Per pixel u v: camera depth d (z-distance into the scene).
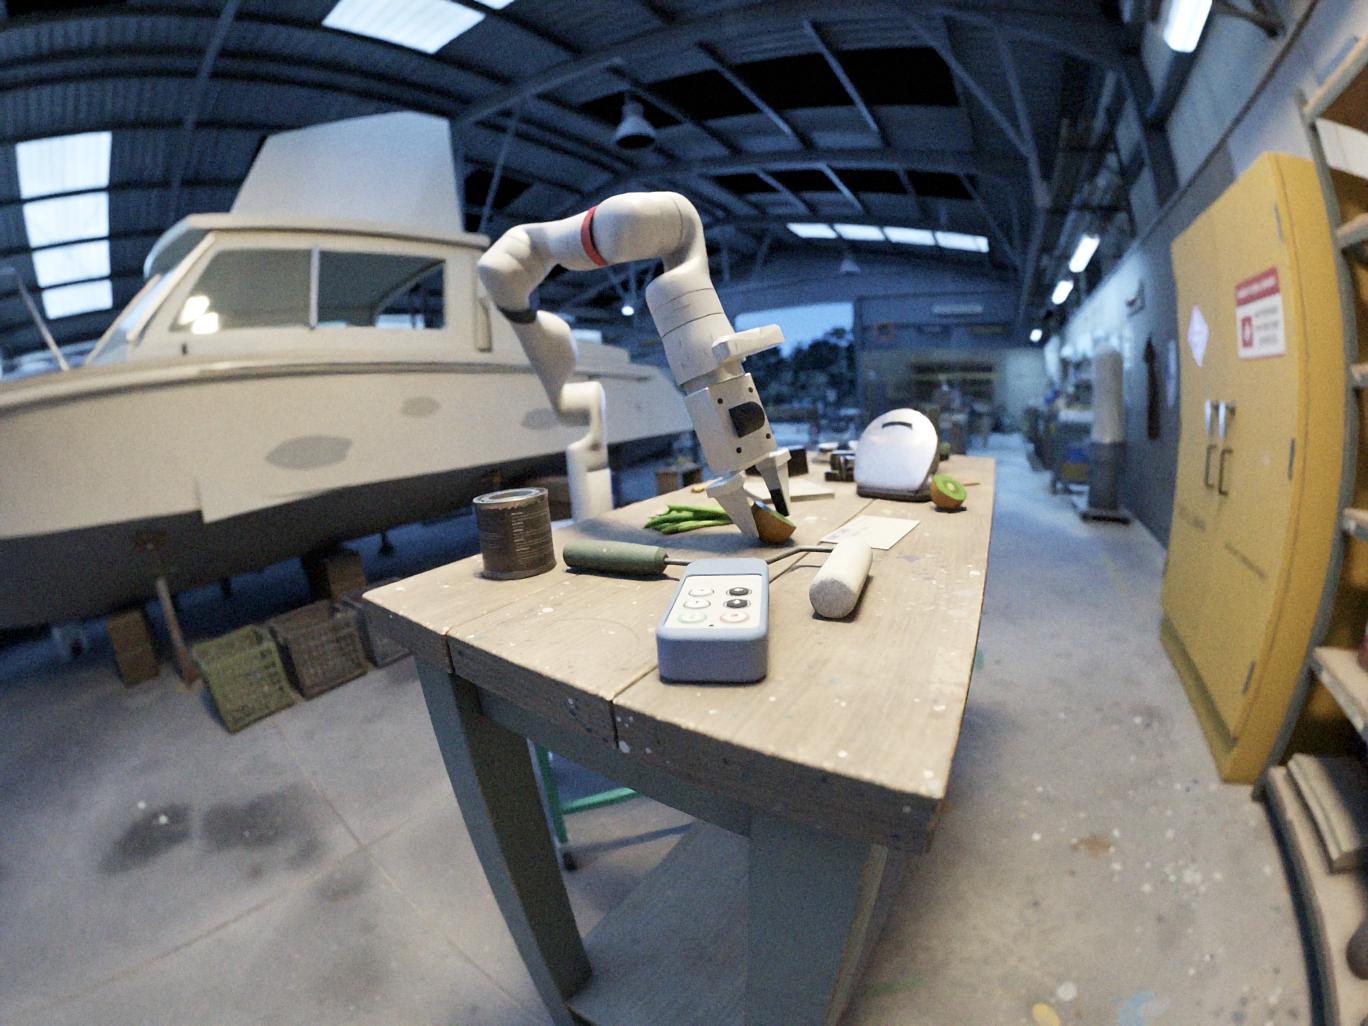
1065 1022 0.504
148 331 1.511
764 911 0.287
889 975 0.744
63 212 3.269
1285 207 0.485
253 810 1.211
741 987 0.616
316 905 0.919
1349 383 0.459
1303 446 0.629
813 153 7.027
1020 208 7.374
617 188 9.374
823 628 0.331
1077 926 0.698
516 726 0.449
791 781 0.213
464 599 0.441
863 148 6.538
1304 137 0.470
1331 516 0.590
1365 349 0.420
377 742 1.645
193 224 1.560
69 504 1.330
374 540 5.062
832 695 0.253
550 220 10.508
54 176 2.614
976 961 0.715
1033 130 4.524
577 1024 0.628
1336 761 0.504
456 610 0.415
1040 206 2.689
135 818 1.018
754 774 0.224
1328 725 0.601
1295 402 0.628
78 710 1.541
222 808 1.187
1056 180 3.775
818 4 3.104
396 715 1.828
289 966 0.725
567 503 3.570
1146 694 1.379
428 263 3.311
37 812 0.822
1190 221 1.725
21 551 1.208
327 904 0.930
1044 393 11.903
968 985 0.669
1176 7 0.544
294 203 2.088
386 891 1.006
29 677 1.740
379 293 3.759
